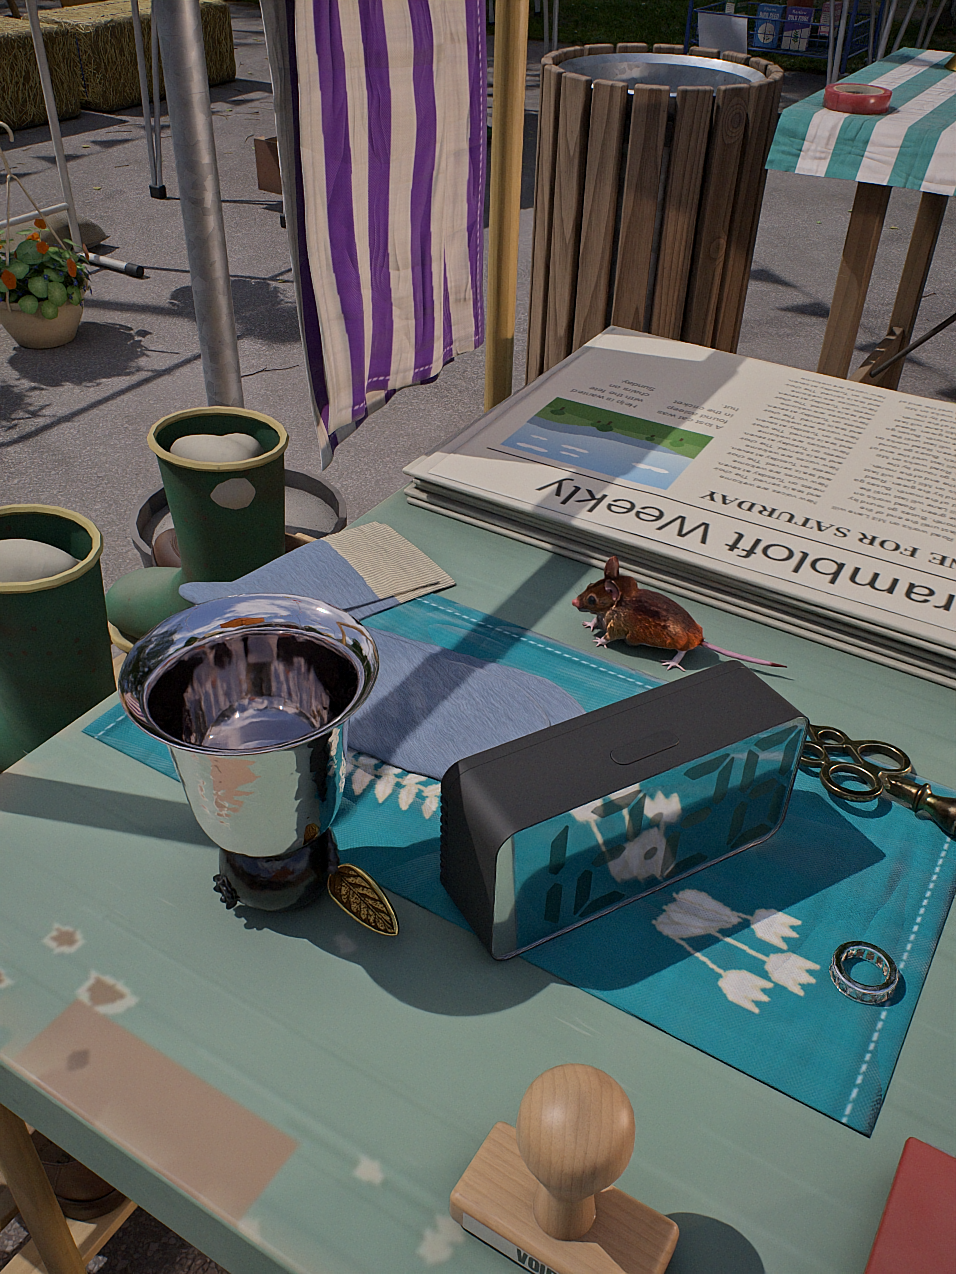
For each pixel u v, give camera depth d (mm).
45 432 2384
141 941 412
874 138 1622
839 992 401
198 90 1235
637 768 392
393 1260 324
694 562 585
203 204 1304
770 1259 327
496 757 394
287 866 404
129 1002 391
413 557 618
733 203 2079
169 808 466
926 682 547
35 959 404
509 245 809
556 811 374
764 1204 340
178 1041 379
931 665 545
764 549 594
